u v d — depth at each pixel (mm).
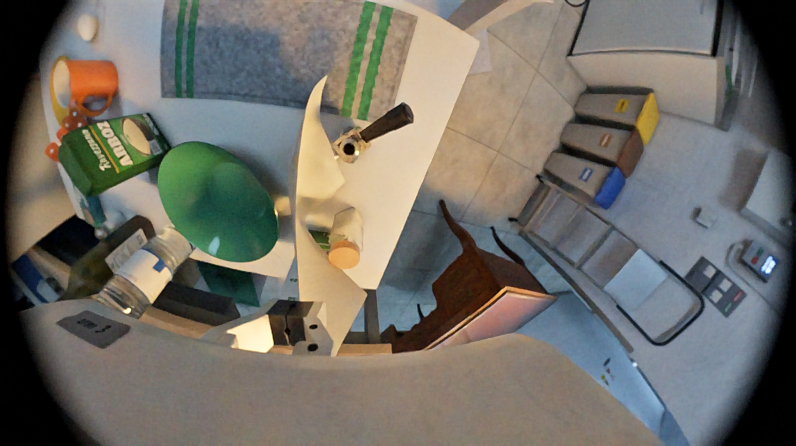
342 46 202
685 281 396
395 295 1804
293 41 184
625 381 1331
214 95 191
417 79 247
